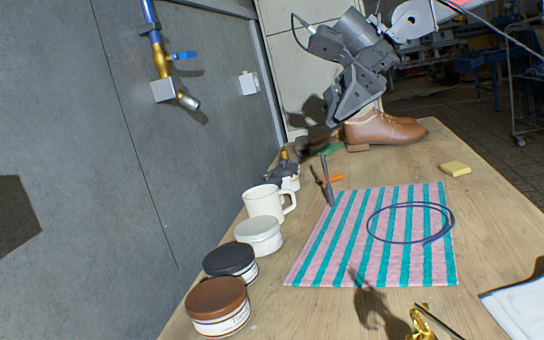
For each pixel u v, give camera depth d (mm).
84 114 504
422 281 495
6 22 386
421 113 5340
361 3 1419
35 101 419
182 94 706
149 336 557
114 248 522
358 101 507
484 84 6489
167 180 704
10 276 349
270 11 1497
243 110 1239
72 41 495
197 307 494
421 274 511
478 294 442
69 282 426
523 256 485
